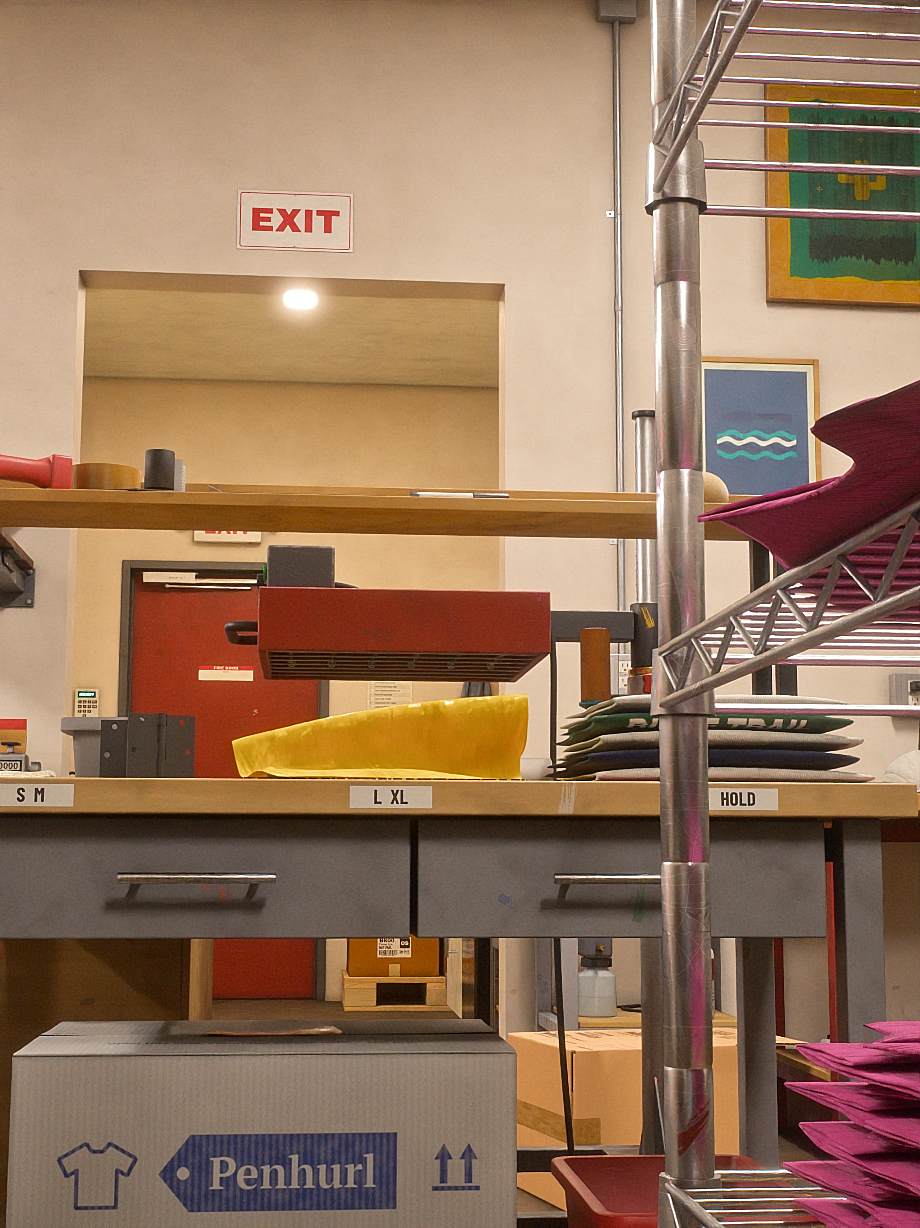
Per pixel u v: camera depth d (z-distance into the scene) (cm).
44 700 436.6
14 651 437.6
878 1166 68.0
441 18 471.0
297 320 768.6
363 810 191.7
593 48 473.8
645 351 463.3
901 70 481.0
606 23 475.1
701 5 478.3
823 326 468.7
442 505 238.6
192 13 464.9
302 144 462.6
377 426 868.9
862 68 480.0
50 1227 192.4
